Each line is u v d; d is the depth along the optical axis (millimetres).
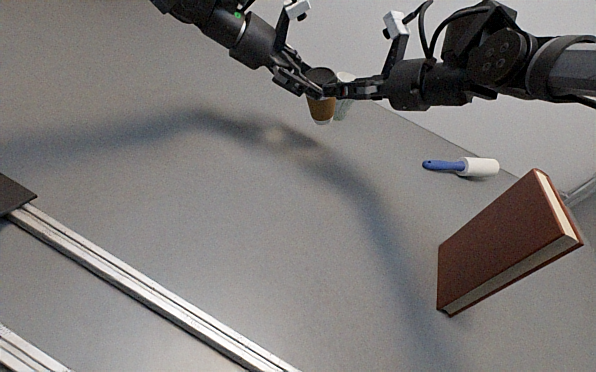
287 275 400
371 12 823
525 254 334
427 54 368
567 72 240
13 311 275
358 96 415
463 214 660
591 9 657
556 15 684
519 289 542
